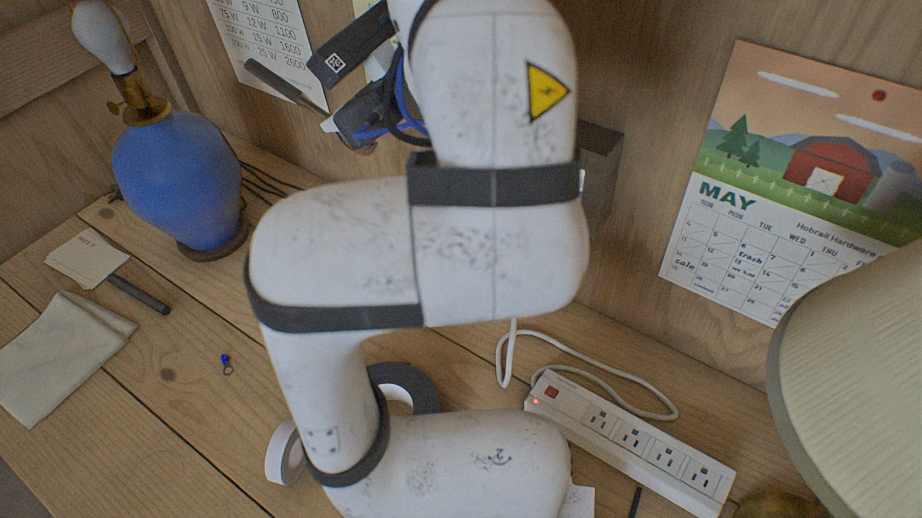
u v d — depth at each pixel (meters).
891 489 0.305
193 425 0.734
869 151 0.457
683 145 0.558
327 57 0.499
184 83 1.101
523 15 0.248
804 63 0.443
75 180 1.047
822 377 0.345
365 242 0.270
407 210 0.274
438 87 0.258
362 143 0.553
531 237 0.268
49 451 0.721
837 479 0.329
